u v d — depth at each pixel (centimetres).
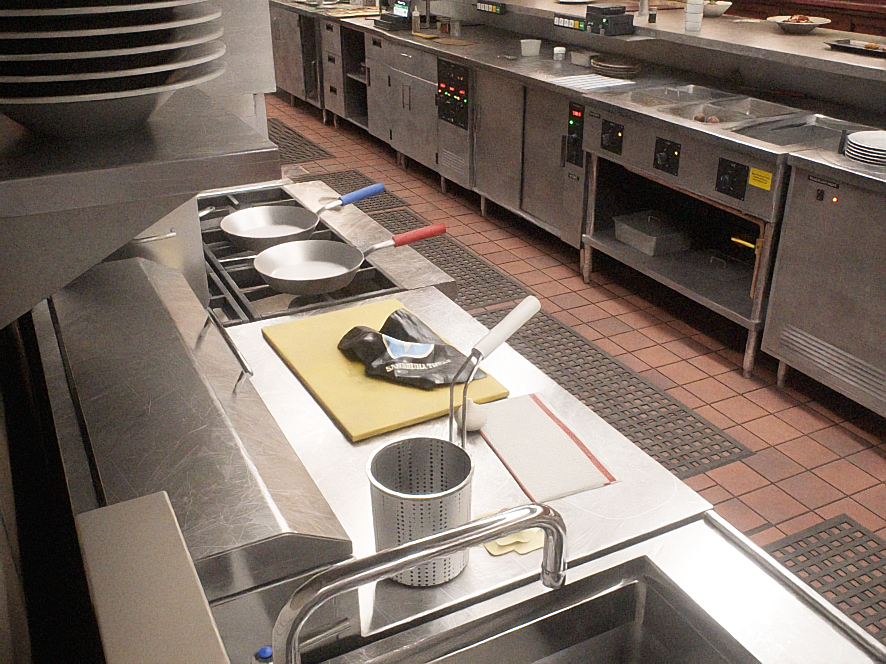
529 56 490.4
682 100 379.6
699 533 120.6
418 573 110.0
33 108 77.7
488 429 144.2
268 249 206.4
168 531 77.3
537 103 446.9
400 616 107.0
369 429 142.3
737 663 104.2
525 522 80.0
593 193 412.0
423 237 207.0
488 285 430.2
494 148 491.2
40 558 141.3
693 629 110.5
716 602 108.8
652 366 355.6
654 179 377.0
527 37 558.2
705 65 437.0
